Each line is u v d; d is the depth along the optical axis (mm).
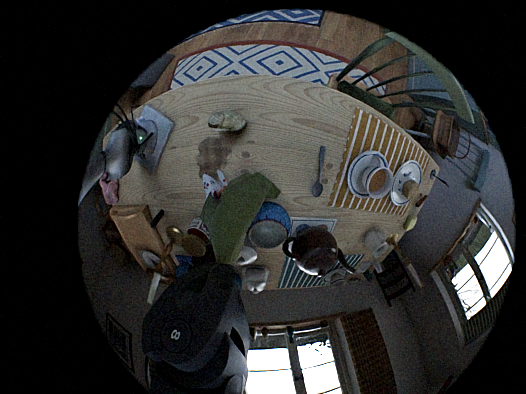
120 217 168
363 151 290
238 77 135
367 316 902
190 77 293
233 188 223
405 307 1088
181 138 188
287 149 272
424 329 720
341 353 864
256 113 205
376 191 326
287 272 593
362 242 549
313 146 274
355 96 325
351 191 348
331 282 633
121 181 152
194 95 129
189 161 232
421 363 464
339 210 412
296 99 196
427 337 629
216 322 59
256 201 241
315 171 318
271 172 302
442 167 704
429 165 325
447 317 506
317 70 490
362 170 319
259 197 250
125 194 187
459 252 652
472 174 355
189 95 123
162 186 242
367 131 253
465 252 572
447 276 759
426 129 729
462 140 332
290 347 880
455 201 621
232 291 92
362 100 336
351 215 434
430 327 657
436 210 860
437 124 389
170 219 314
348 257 602
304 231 384
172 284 77
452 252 737
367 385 419
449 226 708
